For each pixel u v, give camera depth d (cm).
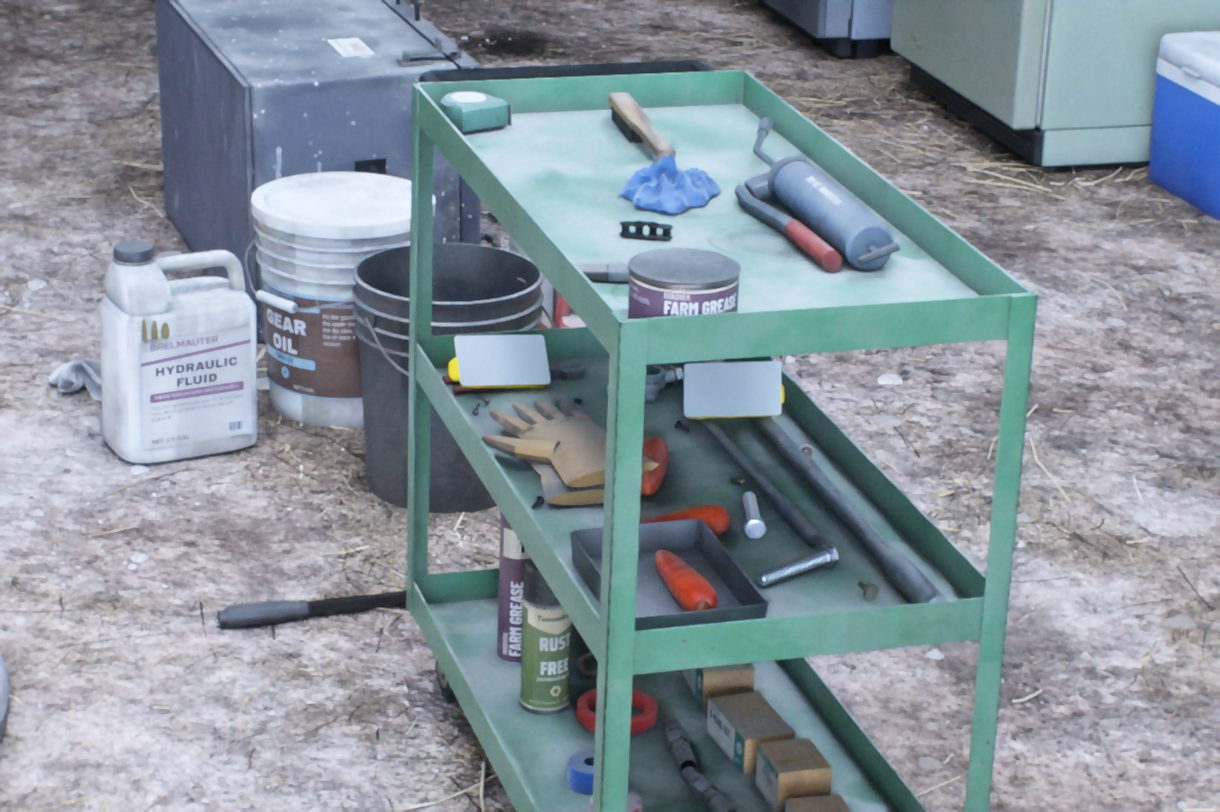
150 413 470.3
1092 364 537.4
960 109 690.0
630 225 326.3
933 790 380.2
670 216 335.7
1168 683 412.7
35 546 442.7
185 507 458.9
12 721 388.8
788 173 336.2
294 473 473.8
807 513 343.5
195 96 556.1
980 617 312.4
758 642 305.4
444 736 389.4
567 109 377.2
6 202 606.5
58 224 593.7
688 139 366.9
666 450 352.9
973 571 319.8
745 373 365.9
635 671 302.2
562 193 342.8
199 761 380.2
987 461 490.0
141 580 432.5
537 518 339.1
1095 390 524.4
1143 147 659.5
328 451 483.3
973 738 317.6
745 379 365.8
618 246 324.4
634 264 295.1
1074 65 646.8
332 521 455.9
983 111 677.7
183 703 395.6
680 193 337.9
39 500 458.9
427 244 378.7
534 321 457.9
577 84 376.4
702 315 289.5
